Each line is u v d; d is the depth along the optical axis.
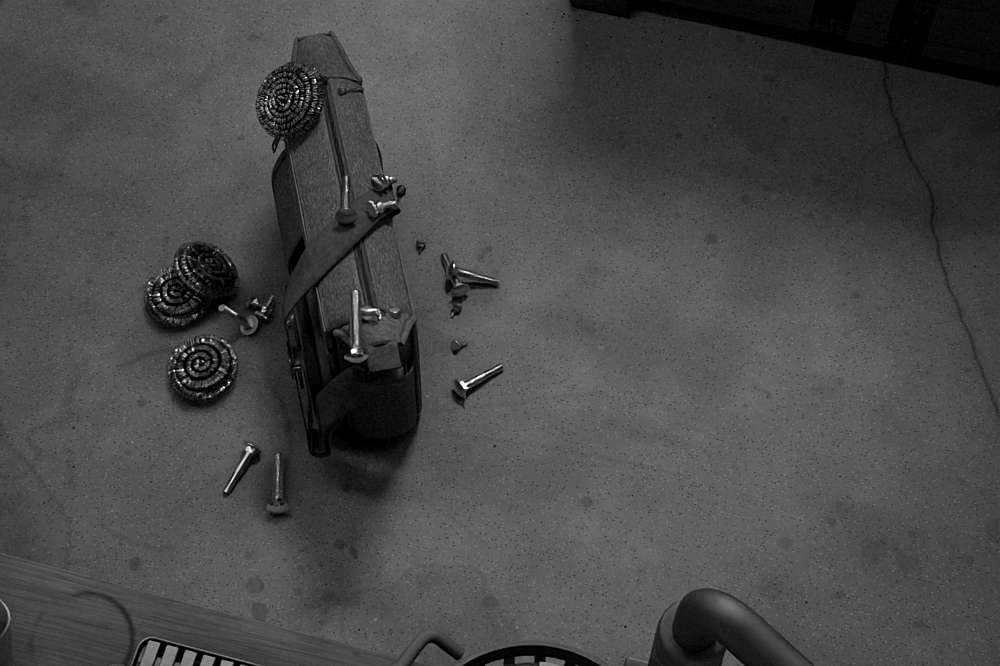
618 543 2.039
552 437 2.104
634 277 2.209
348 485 2.075
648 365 2.150
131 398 2.131
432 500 2.066
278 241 2.236
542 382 2.139
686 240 2.234
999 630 1.985
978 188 2.271
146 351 2.162
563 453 2.094
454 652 1.360
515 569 2.024
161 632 1.569
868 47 2.381
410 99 2.341
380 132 2.316
